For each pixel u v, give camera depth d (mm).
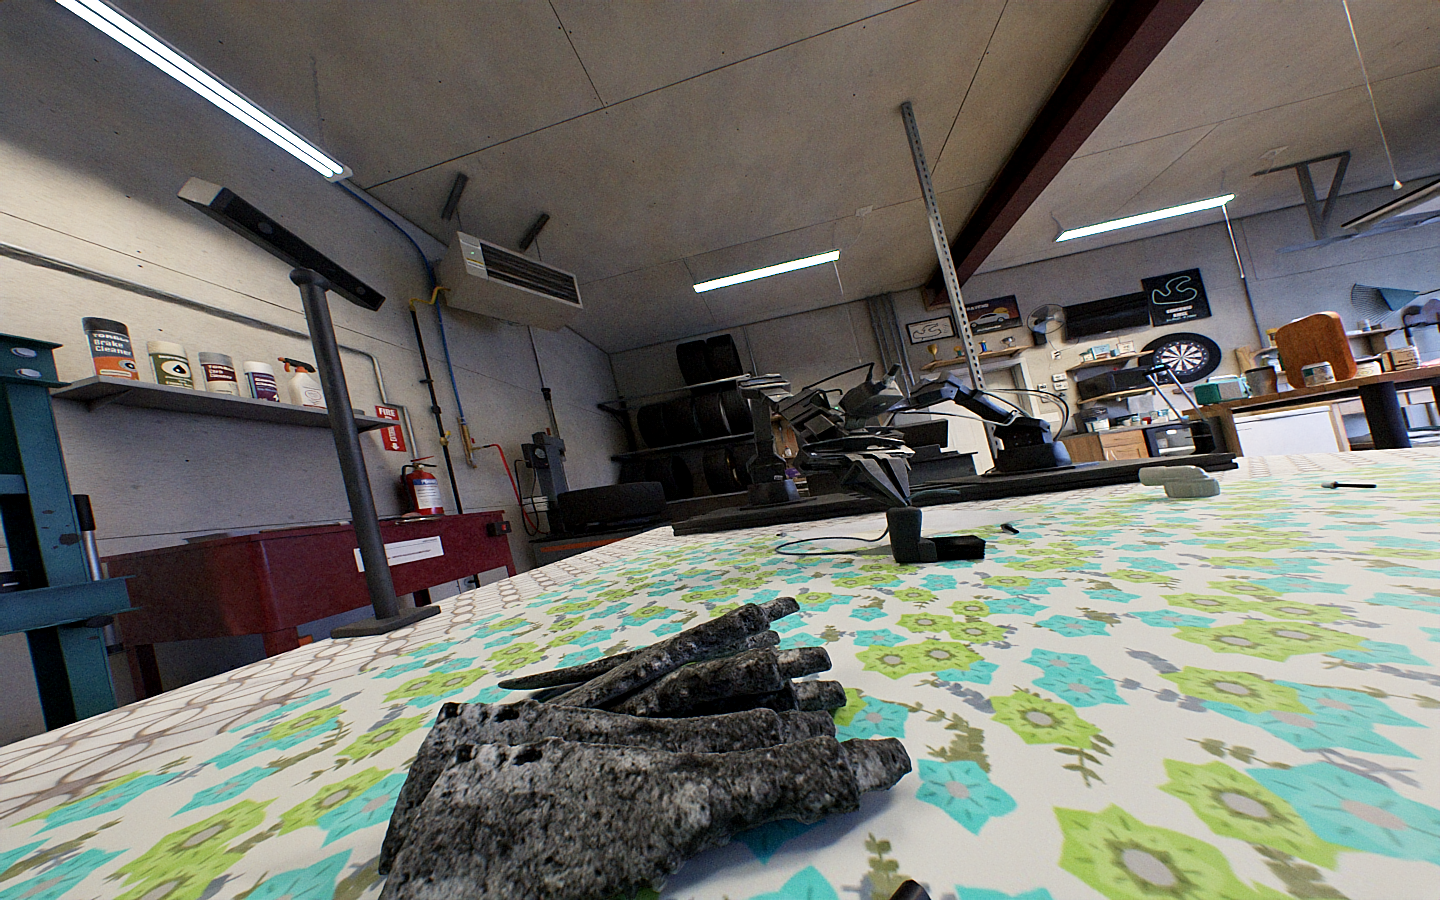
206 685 268
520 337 3022
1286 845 75
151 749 183
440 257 2421
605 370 4434
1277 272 3468
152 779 154
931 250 3341
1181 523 338
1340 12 1802
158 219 1270
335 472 1582
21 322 989
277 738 174
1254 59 1979
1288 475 518
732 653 184
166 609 936
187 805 135
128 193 1220
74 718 771
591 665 162
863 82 1820
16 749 205
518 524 2507
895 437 585
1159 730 108
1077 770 98
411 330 2091
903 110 1962
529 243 2554
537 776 99
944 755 109
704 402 3712
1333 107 2368
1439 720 98
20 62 1084
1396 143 2784
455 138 1817
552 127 1829
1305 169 2843
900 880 78
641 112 1817
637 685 136
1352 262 3373
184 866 107
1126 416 3560
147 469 1124
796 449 4241
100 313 1112
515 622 316
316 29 1368
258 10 1300
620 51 1561
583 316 3645
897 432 591
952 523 504
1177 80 2037
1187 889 70
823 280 3595
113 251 1163
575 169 2070
